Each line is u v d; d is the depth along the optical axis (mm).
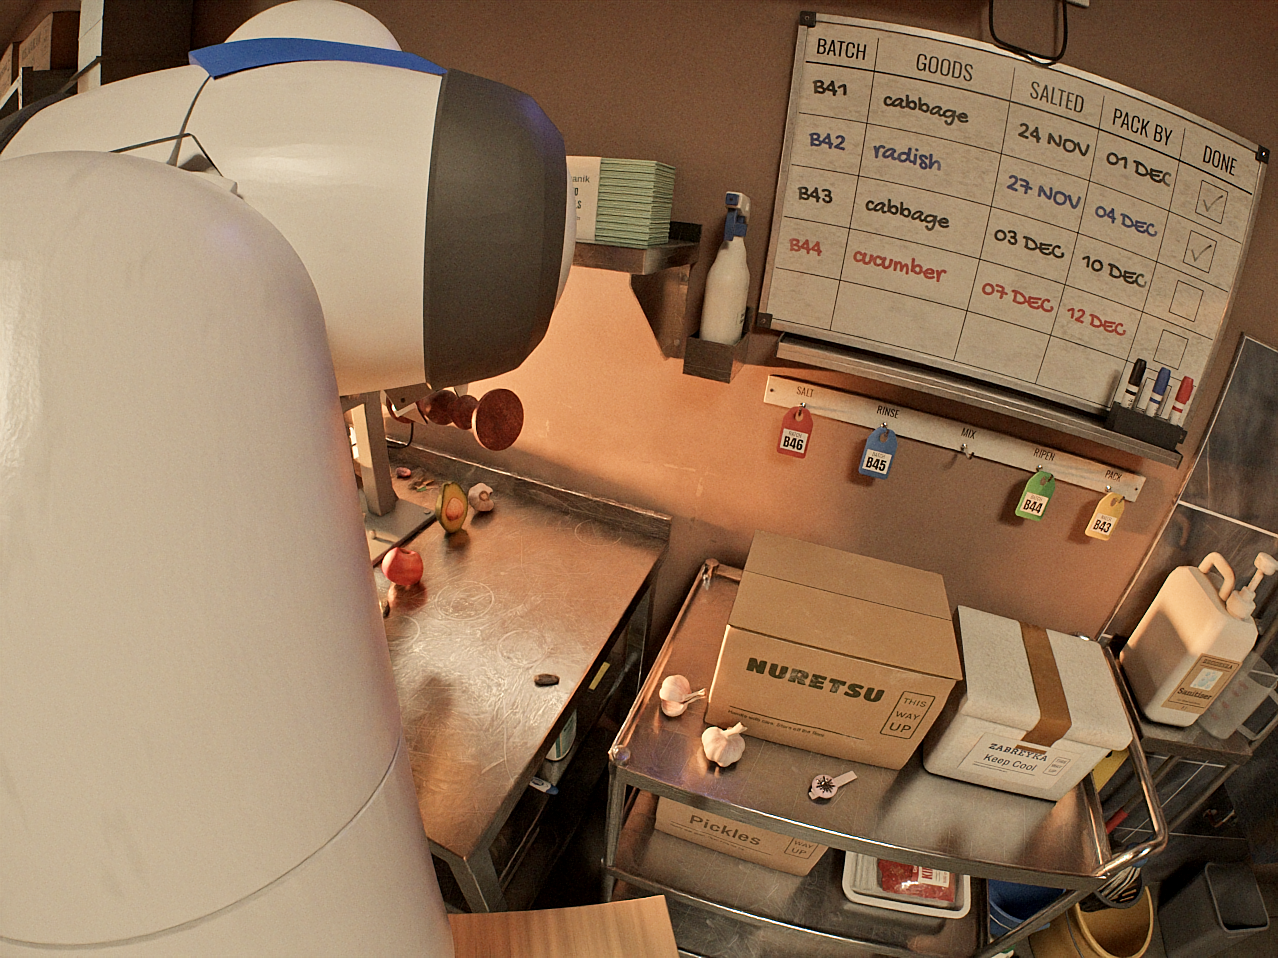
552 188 133
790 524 998
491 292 133
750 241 808
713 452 989
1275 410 570
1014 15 518
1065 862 515
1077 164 570
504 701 689
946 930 707
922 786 642
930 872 771
